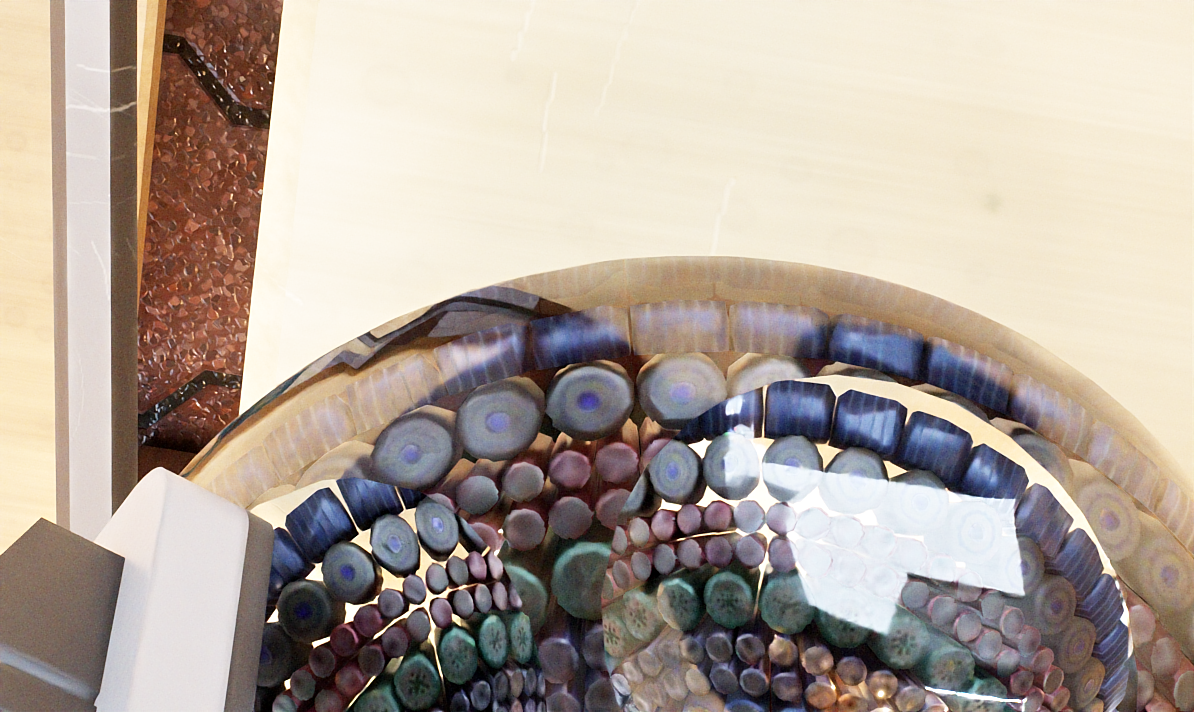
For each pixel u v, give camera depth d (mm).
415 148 203
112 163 249
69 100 247
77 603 139
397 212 205
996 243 203
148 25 863
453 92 201
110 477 260
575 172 203
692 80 200
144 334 1136
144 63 867
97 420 258
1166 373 205
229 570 141
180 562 139
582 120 202
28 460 917
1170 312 204
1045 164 200
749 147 201
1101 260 203
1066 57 198
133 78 249
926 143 200
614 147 202
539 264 206
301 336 209
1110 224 202
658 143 202
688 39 199
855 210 203
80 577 140
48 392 908
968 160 201
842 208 203
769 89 200
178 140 1105
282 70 204
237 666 136
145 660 133
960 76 199
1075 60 198
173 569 139
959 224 202
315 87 202
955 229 203
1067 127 199
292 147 205
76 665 135
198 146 1106
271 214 208
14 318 900
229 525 144
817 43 198
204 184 1111
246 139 1103
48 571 139
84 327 255
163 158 1109
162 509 142
